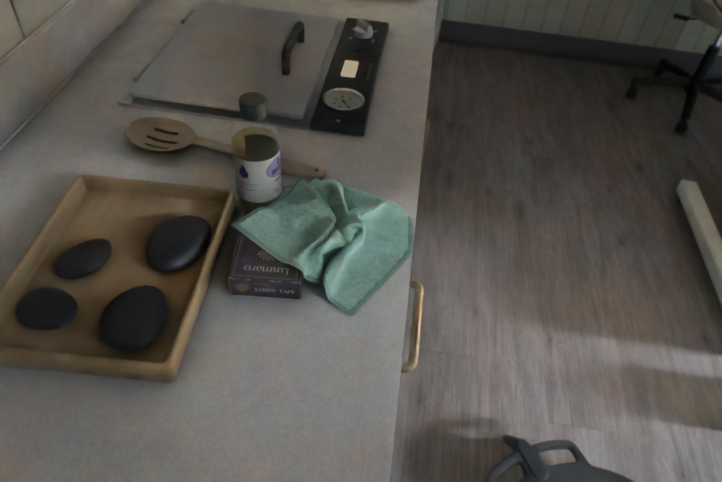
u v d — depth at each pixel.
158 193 0.740
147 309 0.589
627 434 1.529
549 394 1.595
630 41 2.904
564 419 1.545
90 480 0.499
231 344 0.605
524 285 1.871
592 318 1.796
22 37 0.823
